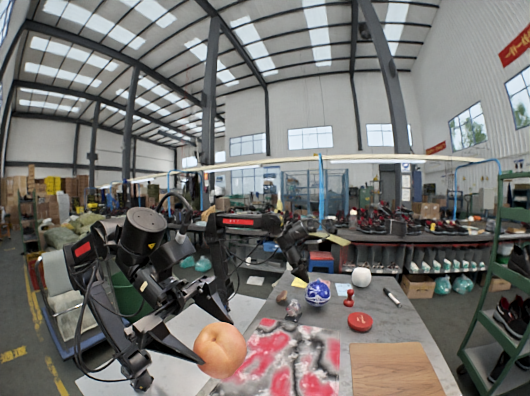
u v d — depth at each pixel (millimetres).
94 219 3318
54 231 2495
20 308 888
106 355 876
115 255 249
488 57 1945
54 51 4183
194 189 3682
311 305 632
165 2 4413
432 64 5290
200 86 11675
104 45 5518
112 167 16742
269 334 487
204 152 5423
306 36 7072
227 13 5702
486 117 3063
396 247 1800
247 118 12631
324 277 865
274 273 2618
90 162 10297
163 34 6350
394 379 253
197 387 354
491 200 1754
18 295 1053
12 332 566
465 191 4877
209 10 5001
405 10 3933
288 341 452
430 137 7349
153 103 13128
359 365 325
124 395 270
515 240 1014
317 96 10597
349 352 378
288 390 289
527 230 832
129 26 5101
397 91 3539
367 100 9396
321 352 395
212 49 5565
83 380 260
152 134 19970
